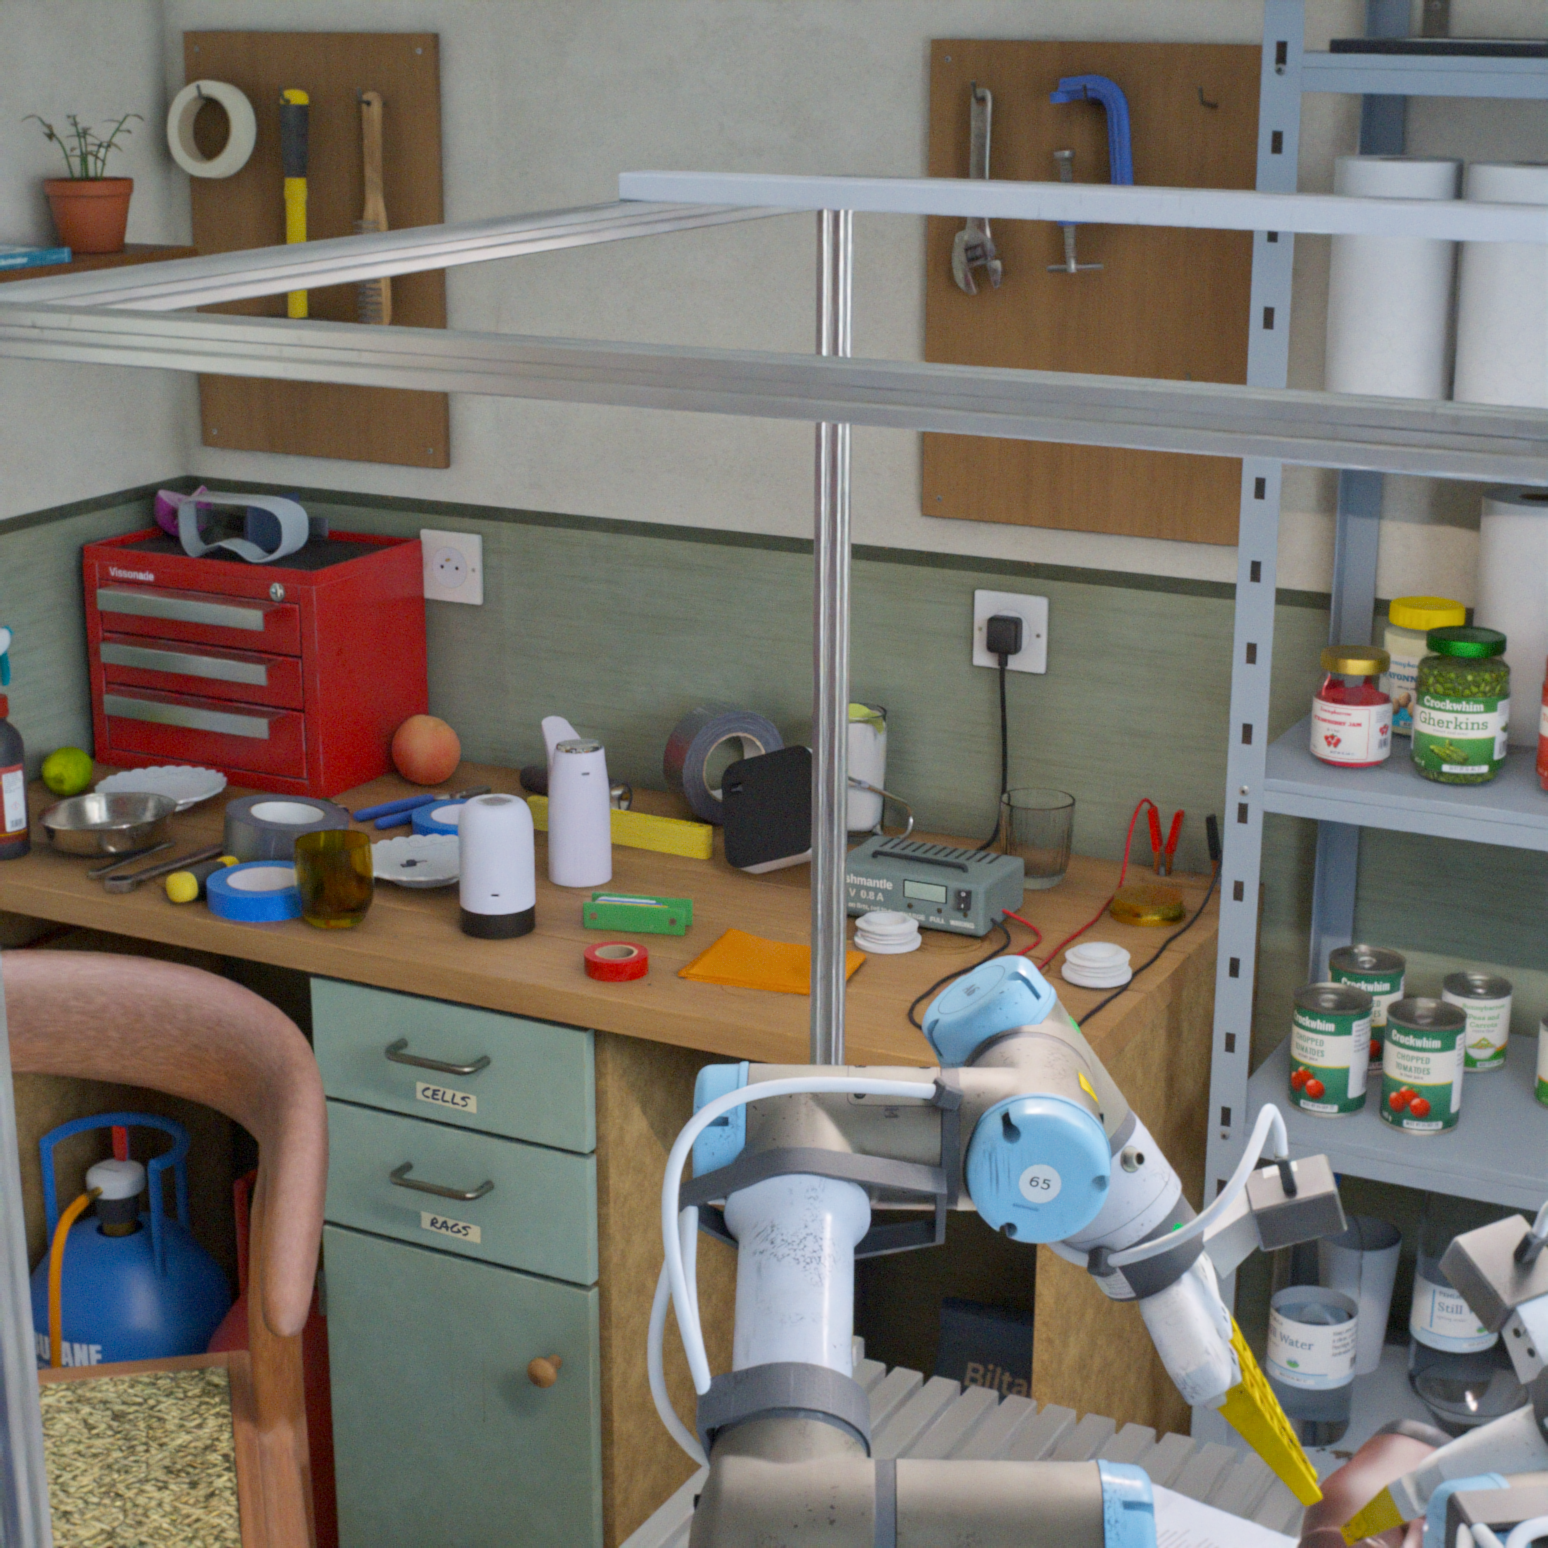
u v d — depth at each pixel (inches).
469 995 102.55
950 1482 40.56
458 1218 105.91
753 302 117.20
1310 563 108.73
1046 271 110.11
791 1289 43.83
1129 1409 105.55
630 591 123.62
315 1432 117.89
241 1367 100.99
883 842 110.43
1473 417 31.88
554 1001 100.79
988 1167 45.59
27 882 112.07
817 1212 45.10
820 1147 45.79
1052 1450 76.95
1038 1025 49.31
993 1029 49.15
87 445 126.99
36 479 124.19
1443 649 94.74
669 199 62.13
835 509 73.96
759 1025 97.11
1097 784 115.38
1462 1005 104.78
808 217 115.02
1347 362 93.51
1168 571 111.58
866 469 116.71
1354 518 107.17
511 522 125.64
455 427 125.79
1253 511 94.51
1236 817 97.62
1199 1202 110.47
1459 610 100.75
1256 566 94.94
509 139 120.71
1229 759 97.19
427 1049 104.51
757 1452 41.29
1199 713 112.47
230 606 121.46
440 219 122.86
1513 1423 47.35
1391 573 107.31
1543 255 89.21
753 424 118.67
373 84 122.50
